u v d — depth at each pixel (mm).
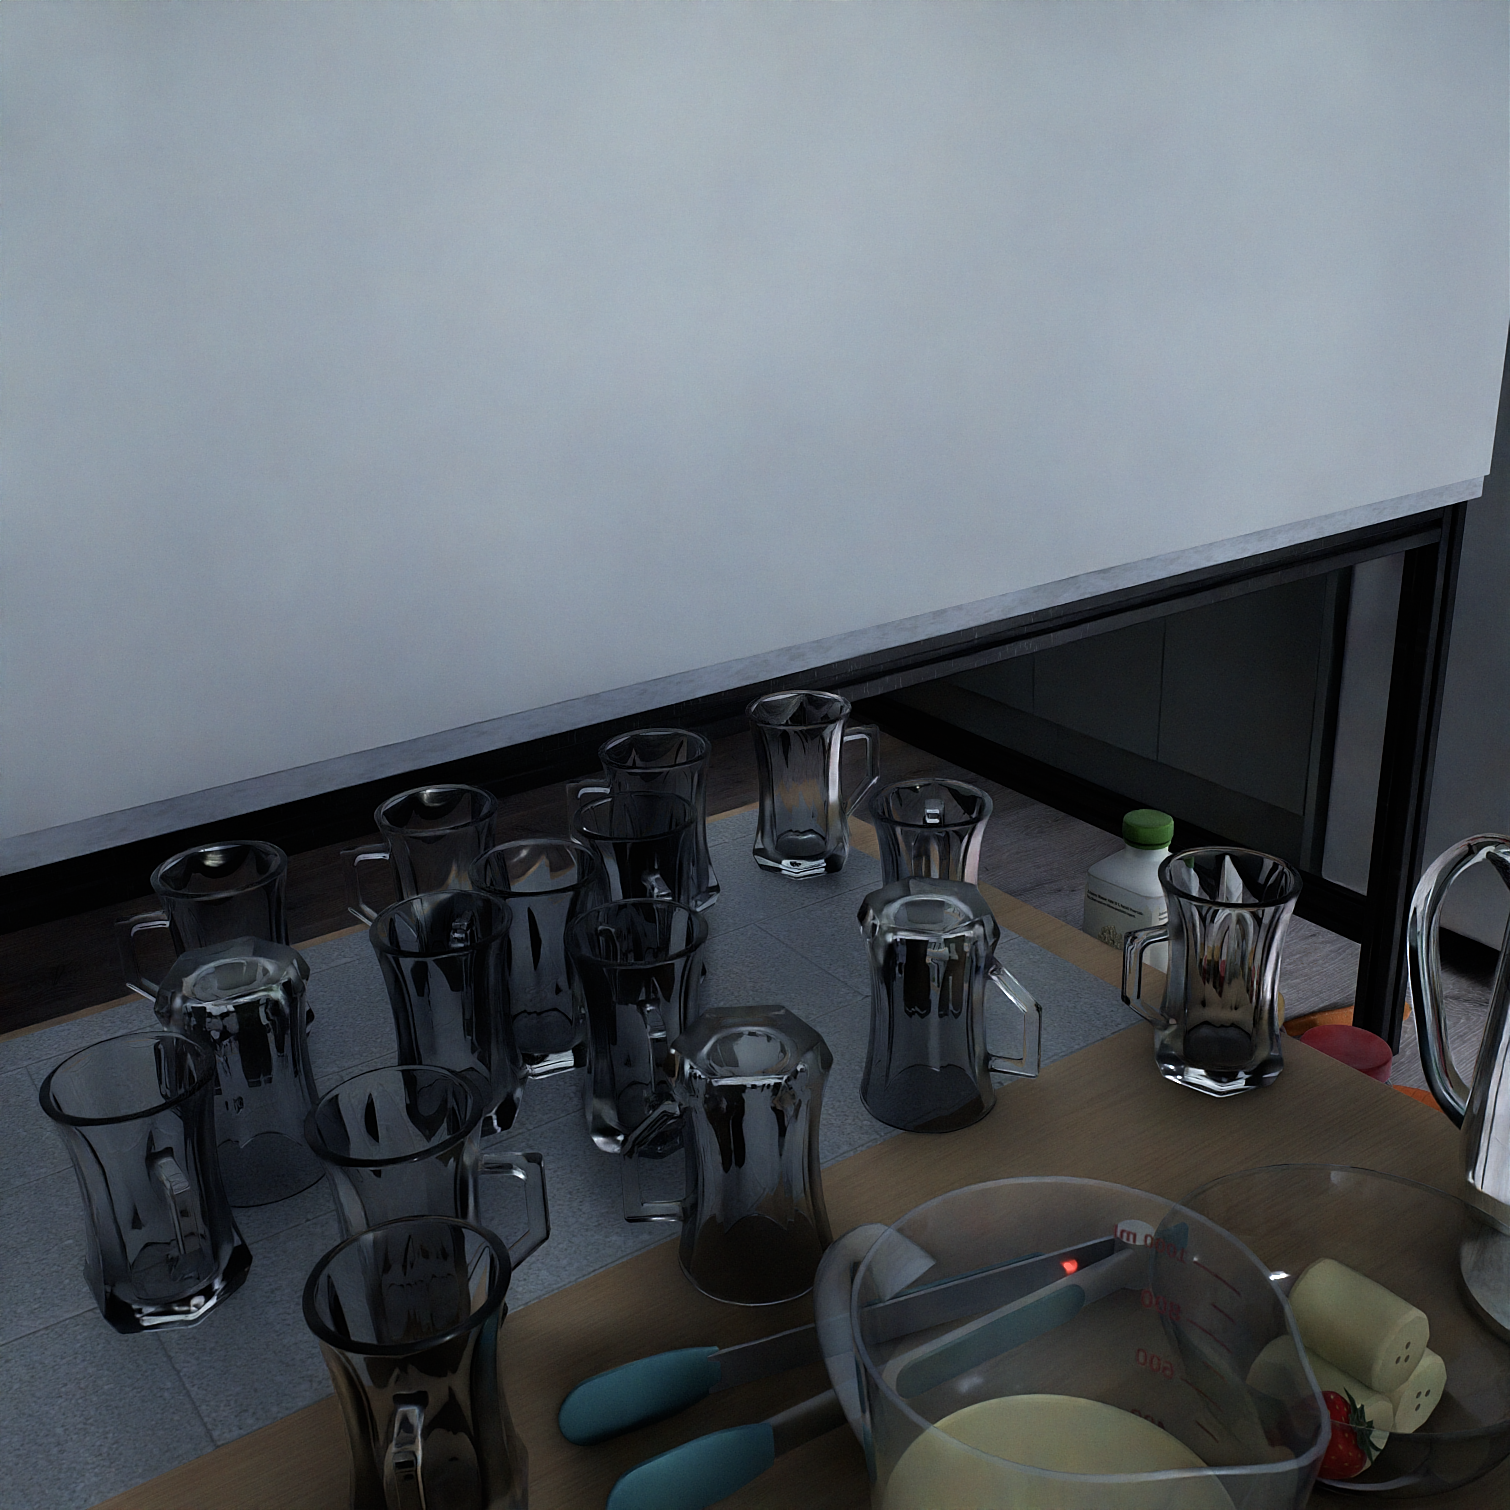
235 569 1061
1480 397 1779
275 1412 610
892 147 1255
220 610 1063
